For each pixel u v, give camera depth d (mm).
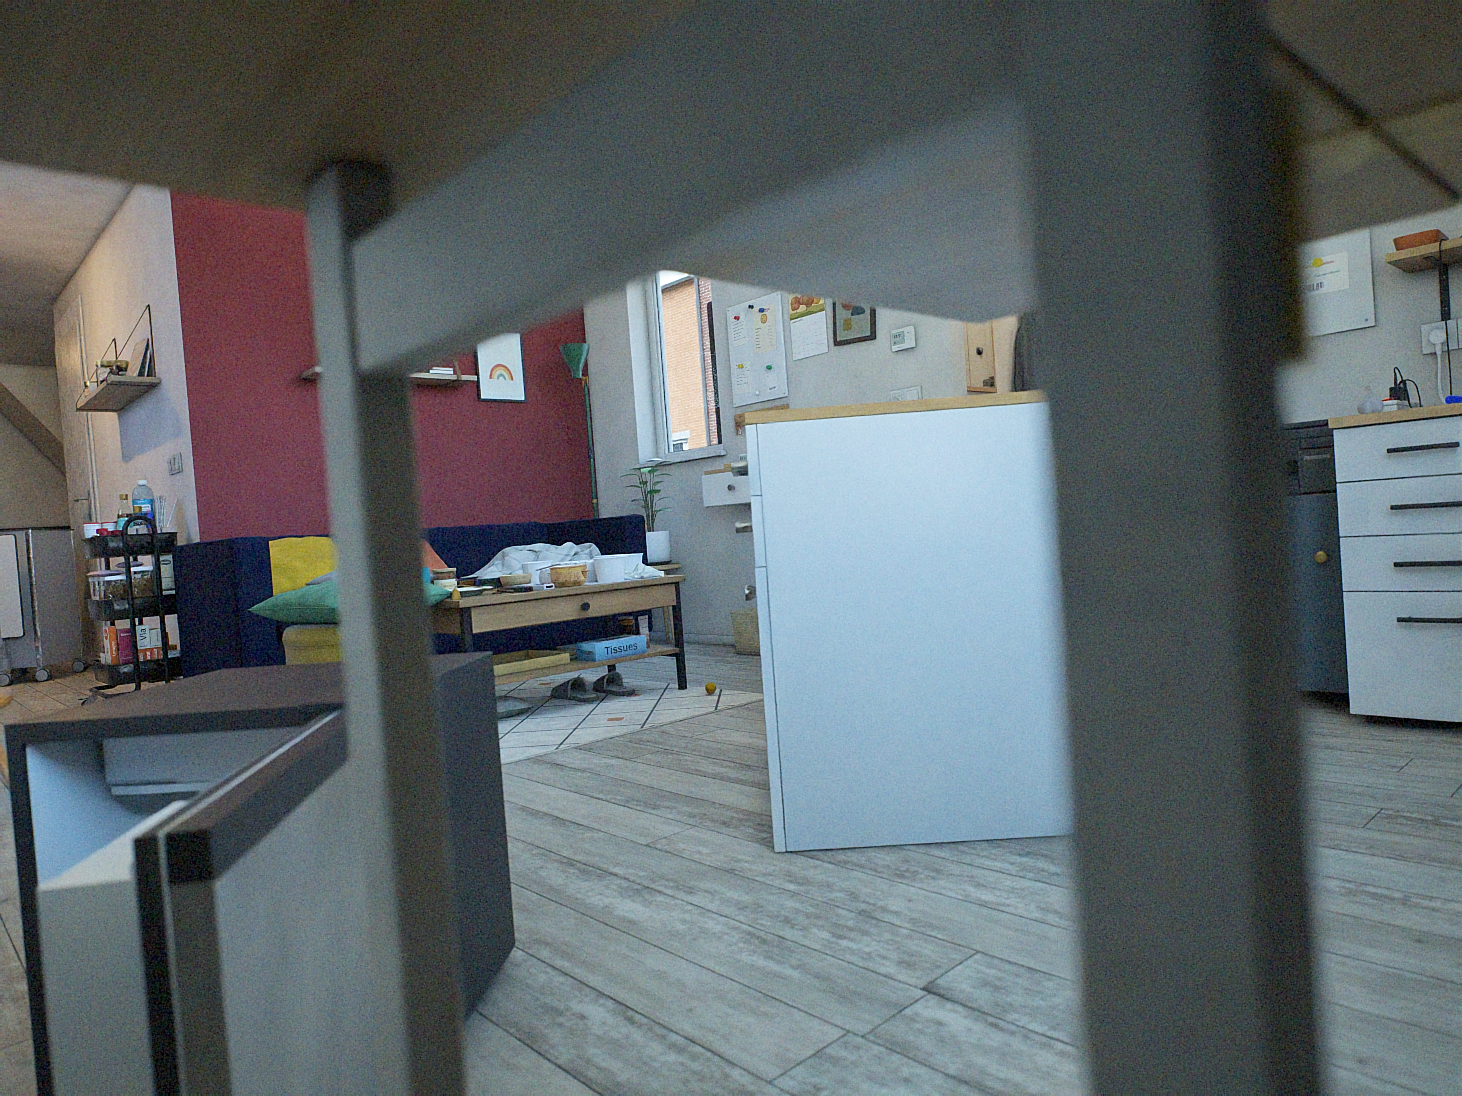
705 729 2792
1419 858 1460
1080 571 137
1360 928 1246
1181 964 130
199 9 233
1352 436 2237
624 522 4502
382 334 309
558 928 1436
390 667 330
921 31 152
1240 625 122
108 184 4493
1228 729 123
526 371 5243
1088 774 138
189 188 340
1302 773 132
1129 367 130
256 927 605
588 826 1935
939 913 1389
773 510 1677
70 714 1029
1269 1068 123
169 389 4319
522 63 270
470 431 5003
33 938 996
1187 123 122
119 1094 573
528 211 240
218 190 344
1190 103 122
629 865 1688
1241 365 122
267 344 4334
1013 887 1464
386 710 329
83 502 5932
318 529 4459
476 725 1255
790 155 175
